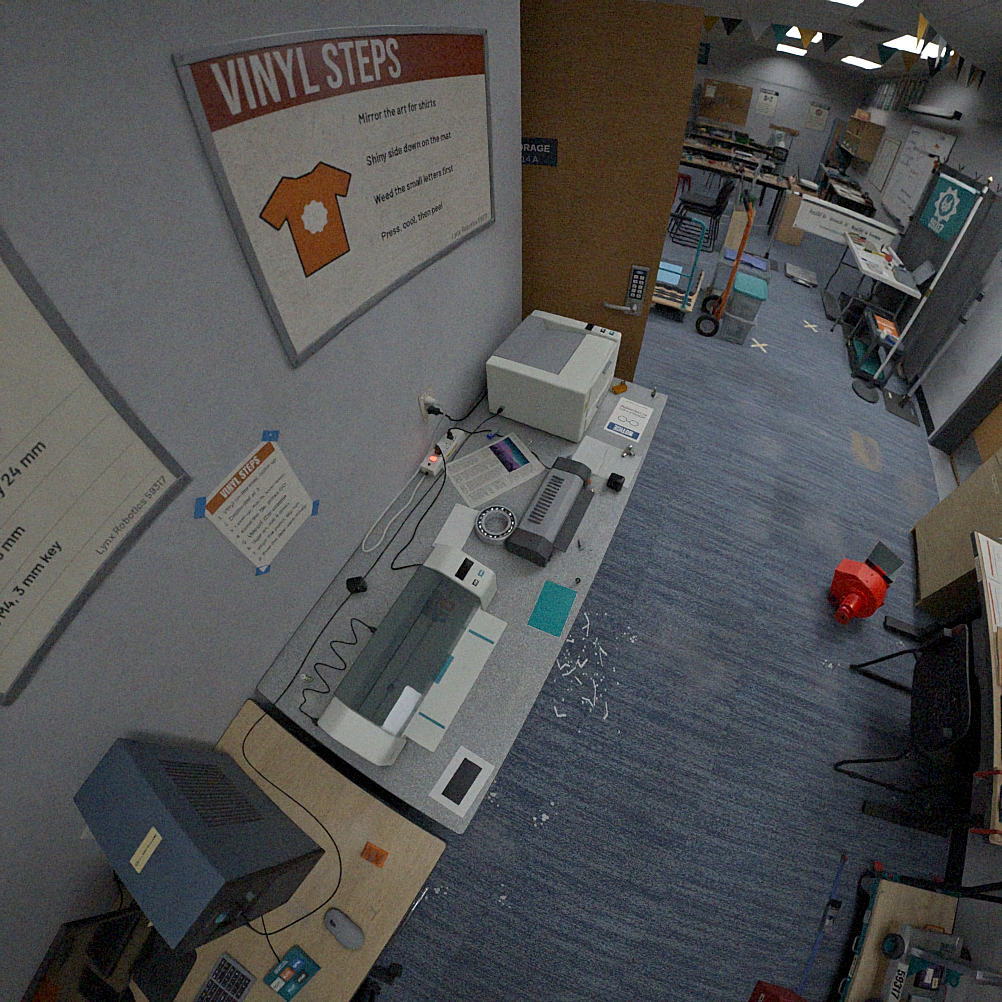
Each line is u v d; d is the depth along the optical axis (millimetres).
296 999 543
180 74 335
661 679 1677
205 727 863
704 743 1499
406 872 754
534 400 1429
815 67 5243
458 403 1535
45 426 392
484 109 911
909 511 2102
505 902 1180
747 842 1235
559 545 1220
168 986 499
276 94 470
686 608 1862
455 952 1062
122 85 289
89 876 544
